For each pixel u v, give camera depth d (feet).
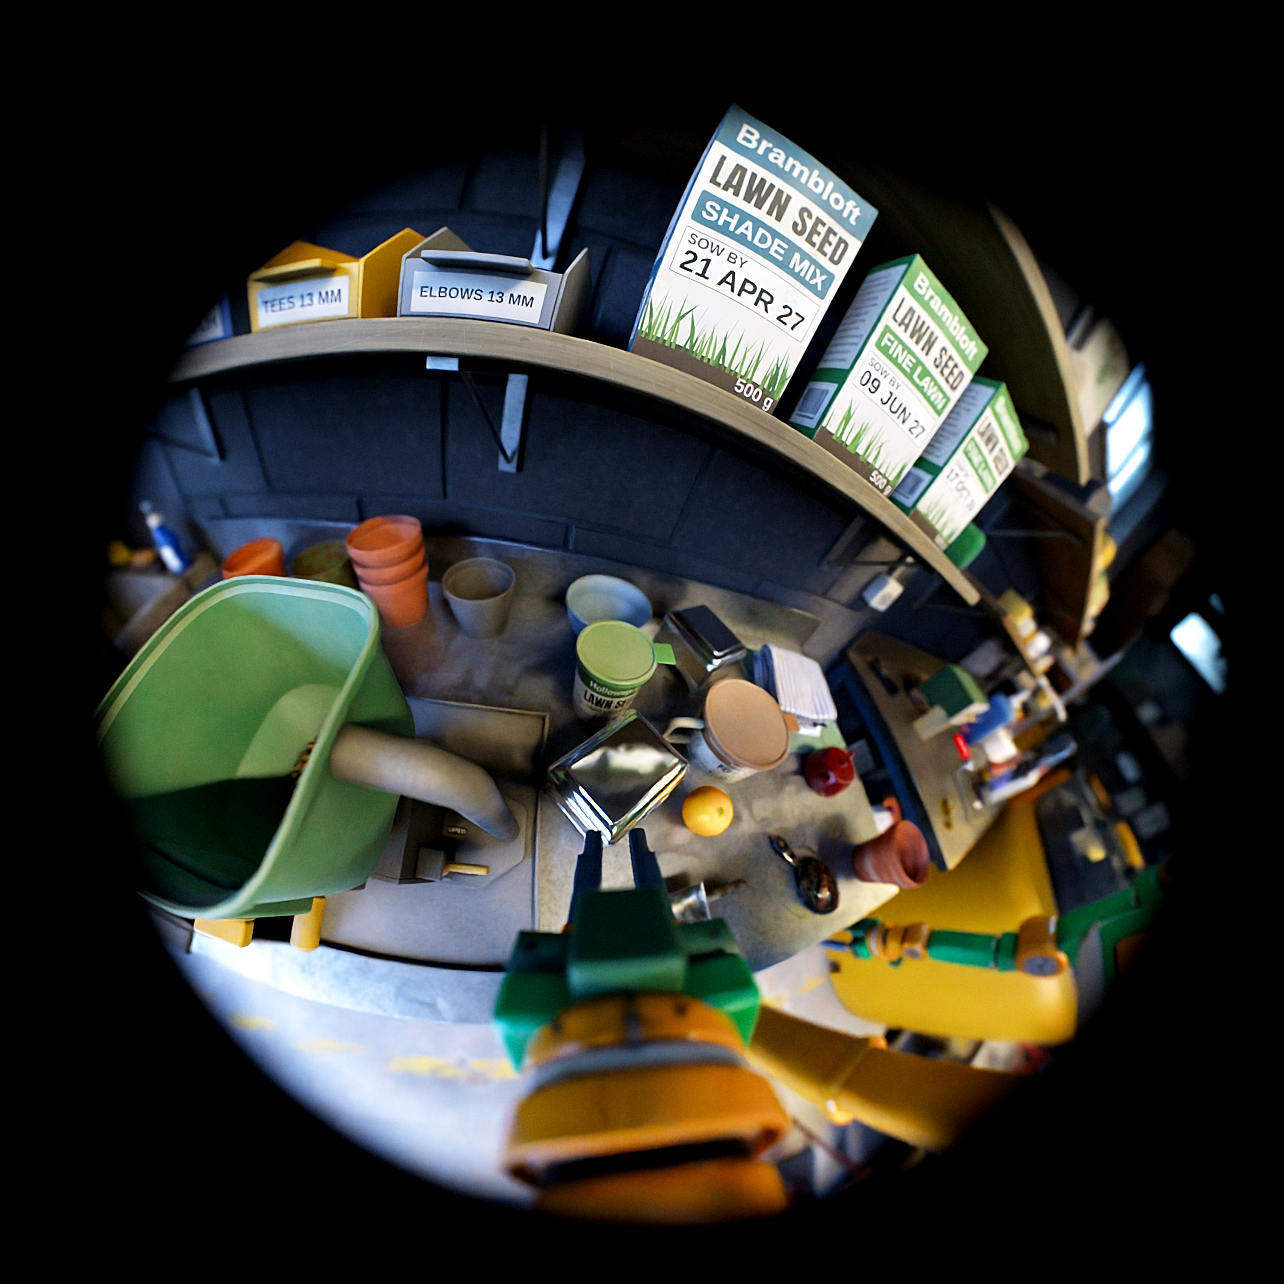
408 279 0.208
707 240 0.254
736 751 1.155
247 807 0.278
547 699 1.319
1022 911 1.114
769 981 2.520
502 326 0.318
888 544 1.728
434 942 0.558
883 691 2.407
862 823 1.444
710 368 0.481
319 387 0.563
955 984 1.256
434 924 0.594
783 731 1.323
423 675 1.139
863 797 1.584
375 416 0.780
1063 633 2.475
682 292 0.345
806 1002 2.344
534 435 1.070
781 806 1.364
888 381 0.463
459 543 1.347
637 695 1.521
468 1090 0.908
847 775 1.421
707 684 1.607
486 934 0.642
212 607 0.220
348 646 0.438
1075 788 1.439
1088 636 4.066
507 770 1.033
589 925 0.214
